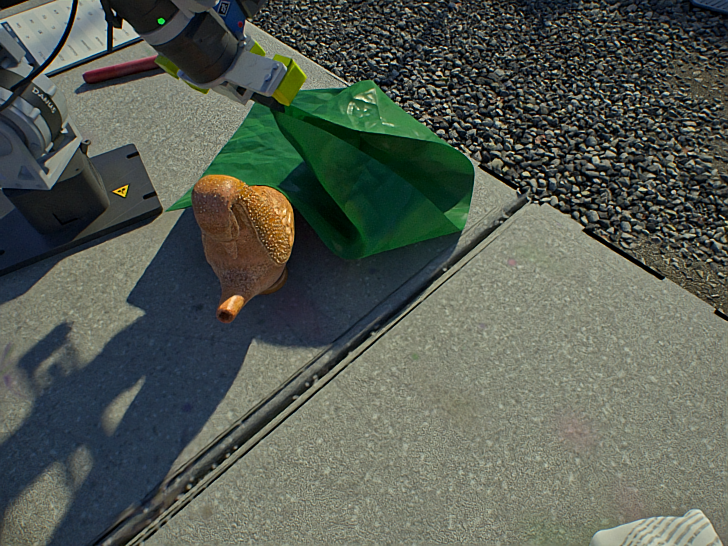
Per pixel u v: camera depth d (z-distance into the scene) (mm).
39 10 836
